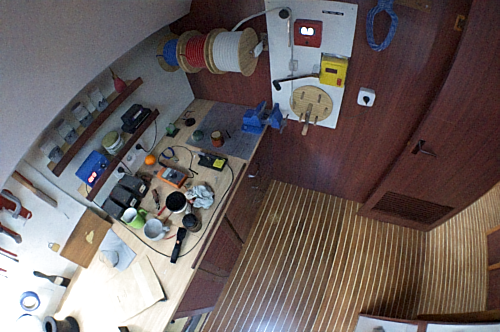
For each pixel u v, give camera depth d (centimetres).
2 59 21.0
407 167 96.3
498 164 57.4
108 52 56.4
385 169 123.4
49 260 62.9
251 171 122.8
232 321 126.3
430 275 112.9
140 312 65.4
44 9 24.6
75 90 50.7
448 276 105.9
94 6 38.2
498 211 116.6
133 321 63.1
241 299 136.4
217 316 129.7
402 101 82.5
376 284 123.4
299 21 71.8
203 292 99.5
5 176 32.9
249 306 132.3
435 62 59.3
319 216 168.2
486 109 47.7
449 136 68.2
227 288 143.0
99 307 66.5
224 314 130.3
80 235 77.7
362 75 83.9
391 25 55.3
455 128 63.6
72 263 76.6
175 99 129.7
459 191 85.9
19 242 46.8
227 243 116.2
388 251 136.6
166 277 75.0
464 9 35.8
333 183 162.5
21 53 25.3
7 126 29.6
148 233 85.5
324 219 165.8
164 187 103.5
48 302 59.2
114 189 95.6
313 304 125.7
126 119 88.7
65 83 44.8
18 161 36.9
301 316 121.7
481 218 121.9
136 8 55.0
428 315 84.6
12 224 46.7
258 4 77.4
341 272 136.2
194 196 97.5
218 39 81.1
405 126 91.8
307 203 177.5
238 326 123.4
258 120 113.2
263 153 138.2
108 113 73.6
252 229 171.0
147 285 72.6
